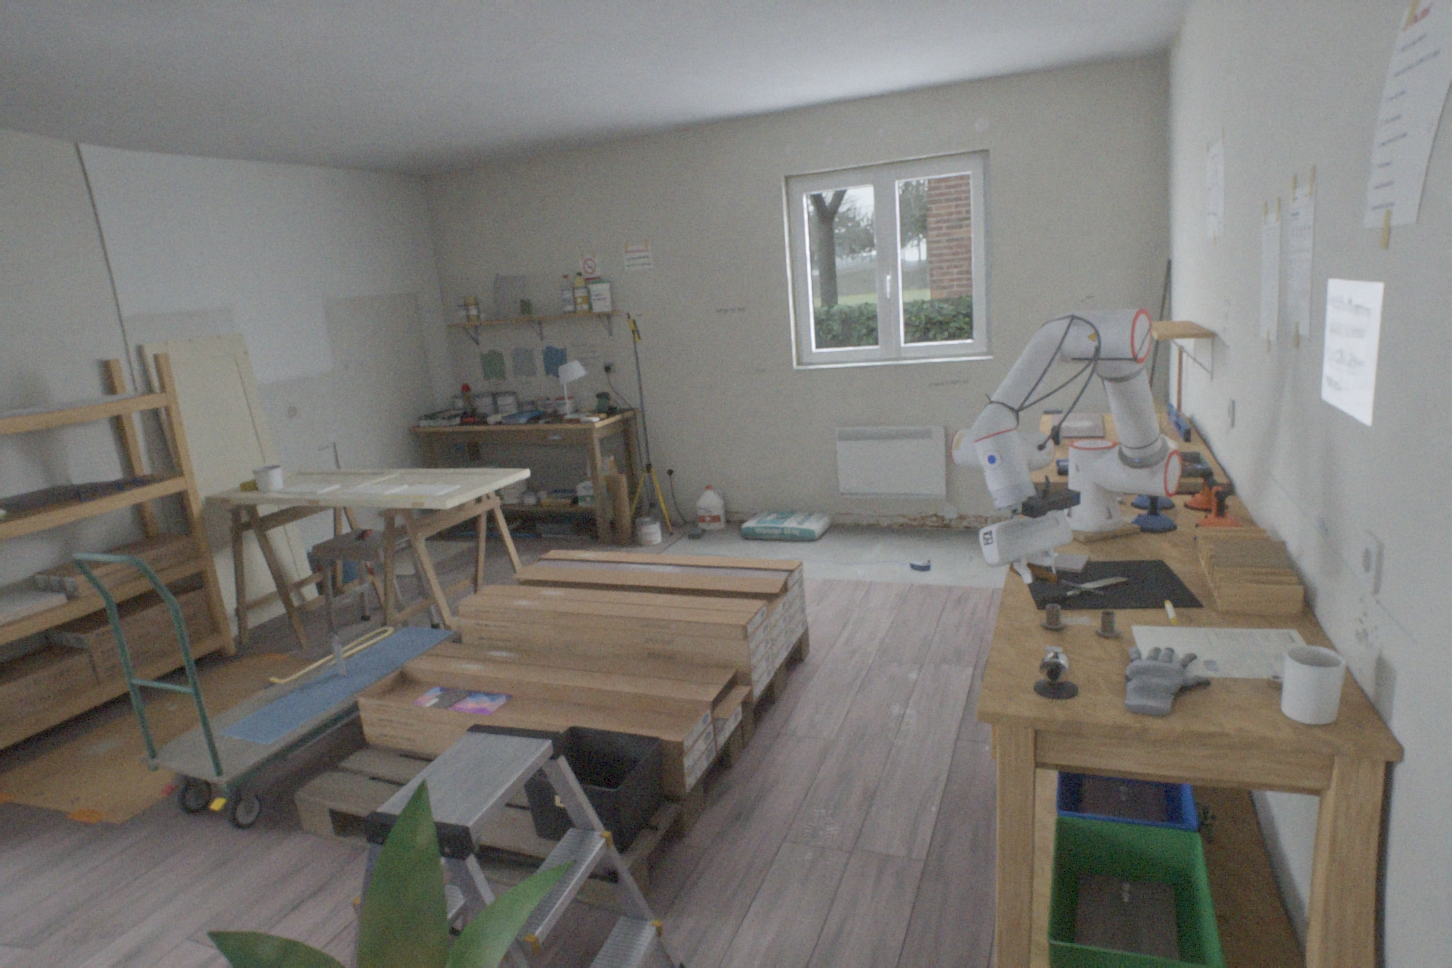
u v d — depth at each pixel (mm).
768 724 3057
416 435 5965
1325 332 1531
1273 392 1967
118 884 2441
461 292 6105
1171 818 2023
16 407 3634
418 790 850
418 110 4026
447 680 2982
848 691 3245
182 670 4020
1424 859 1111
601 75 3741
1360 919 1246
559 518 6029
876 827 2437
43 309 3725
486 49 3173
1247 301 2268
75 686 3524
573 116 4537
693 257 5368
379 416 5647
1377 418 1260
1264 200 2023
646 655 3039
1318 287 1573
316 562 5184
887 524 5326
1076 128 4382
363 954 747
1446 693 1033
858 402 5200
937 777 2649
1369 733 1188
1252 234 2179
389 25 2762
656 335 5605
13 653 3638
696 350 5523
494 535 5894
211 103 3411
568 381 5424
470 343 6189
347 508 4595
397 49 3035
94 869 2525
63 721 3560
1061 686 1403
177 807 2825
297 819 2716
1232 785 1326
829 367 5201
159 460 4237
